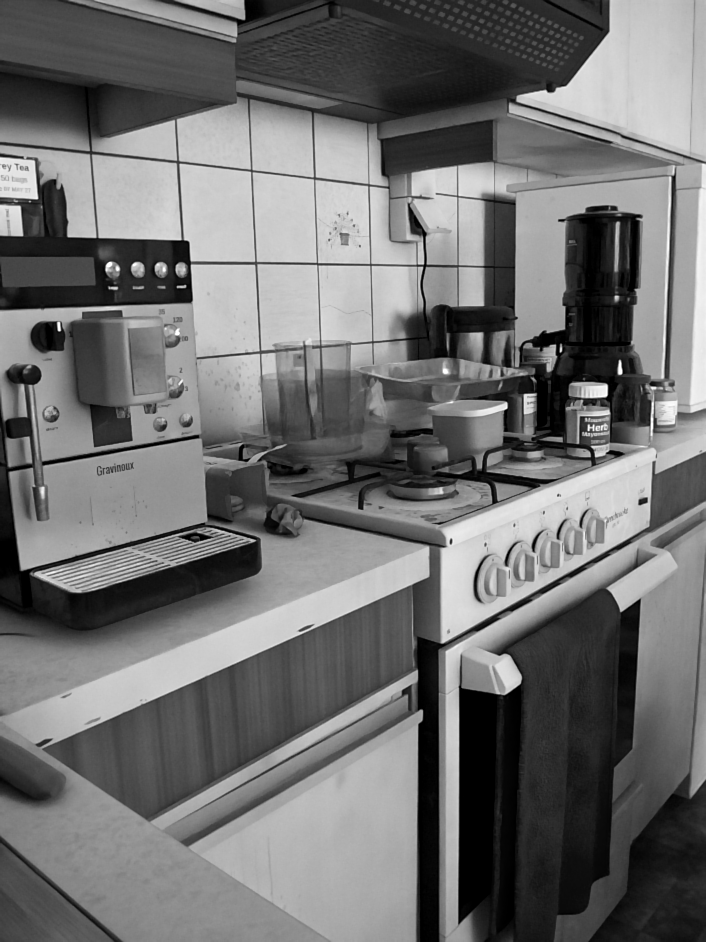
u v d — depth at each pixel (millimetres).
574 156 1907
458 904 1034
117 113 1144
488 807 1061
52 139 1140
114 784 647
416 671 936
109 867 397
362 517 984
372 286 1690
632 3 1733
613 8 1636
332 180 1568
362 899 920
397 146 1627
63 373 708
